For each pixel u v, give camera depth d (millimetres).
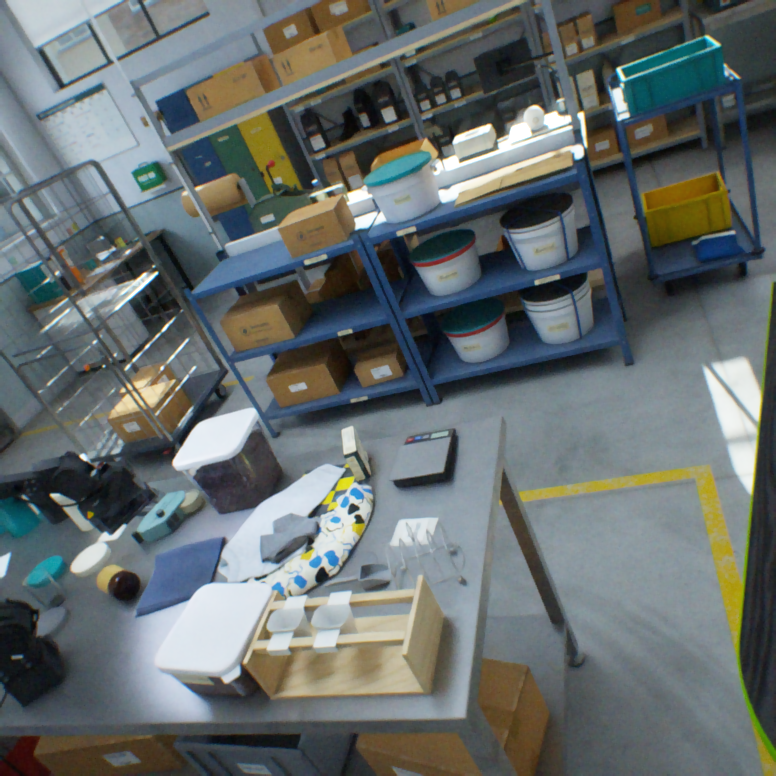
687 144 5184
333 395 3645
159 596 1484
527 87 5370
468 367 3340
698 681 1800
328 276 3794
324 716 1075
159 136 3387
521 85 5370
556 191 3209
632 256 3987
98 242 4141
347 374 3778
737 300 3198
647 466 2526
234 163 5752
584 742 1782
